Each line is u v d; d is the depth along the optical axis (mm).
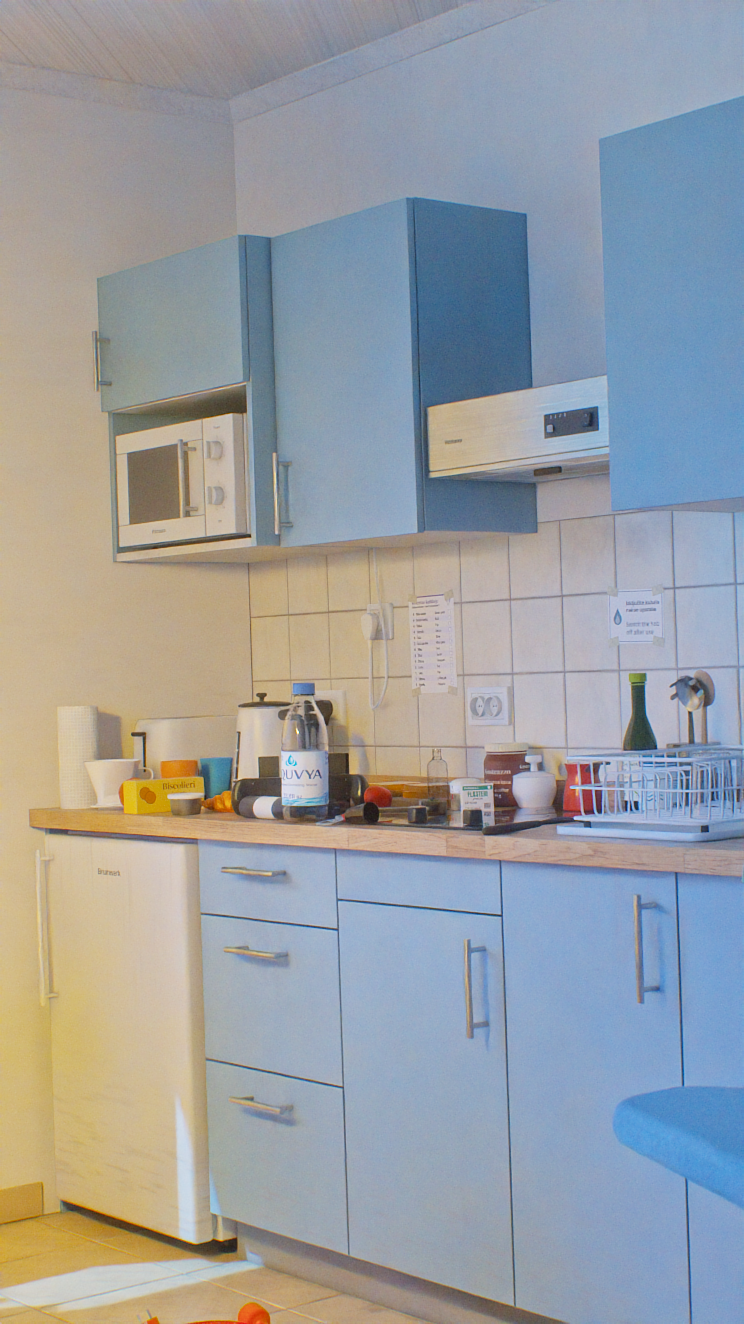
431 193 4569
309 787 3984
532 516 4328
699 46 3968
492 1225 3623
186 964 4287
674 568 4049
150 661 4941
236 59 4741
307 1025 4016
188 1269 4254
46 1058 4743
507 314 4298
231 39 4590
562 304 4267
